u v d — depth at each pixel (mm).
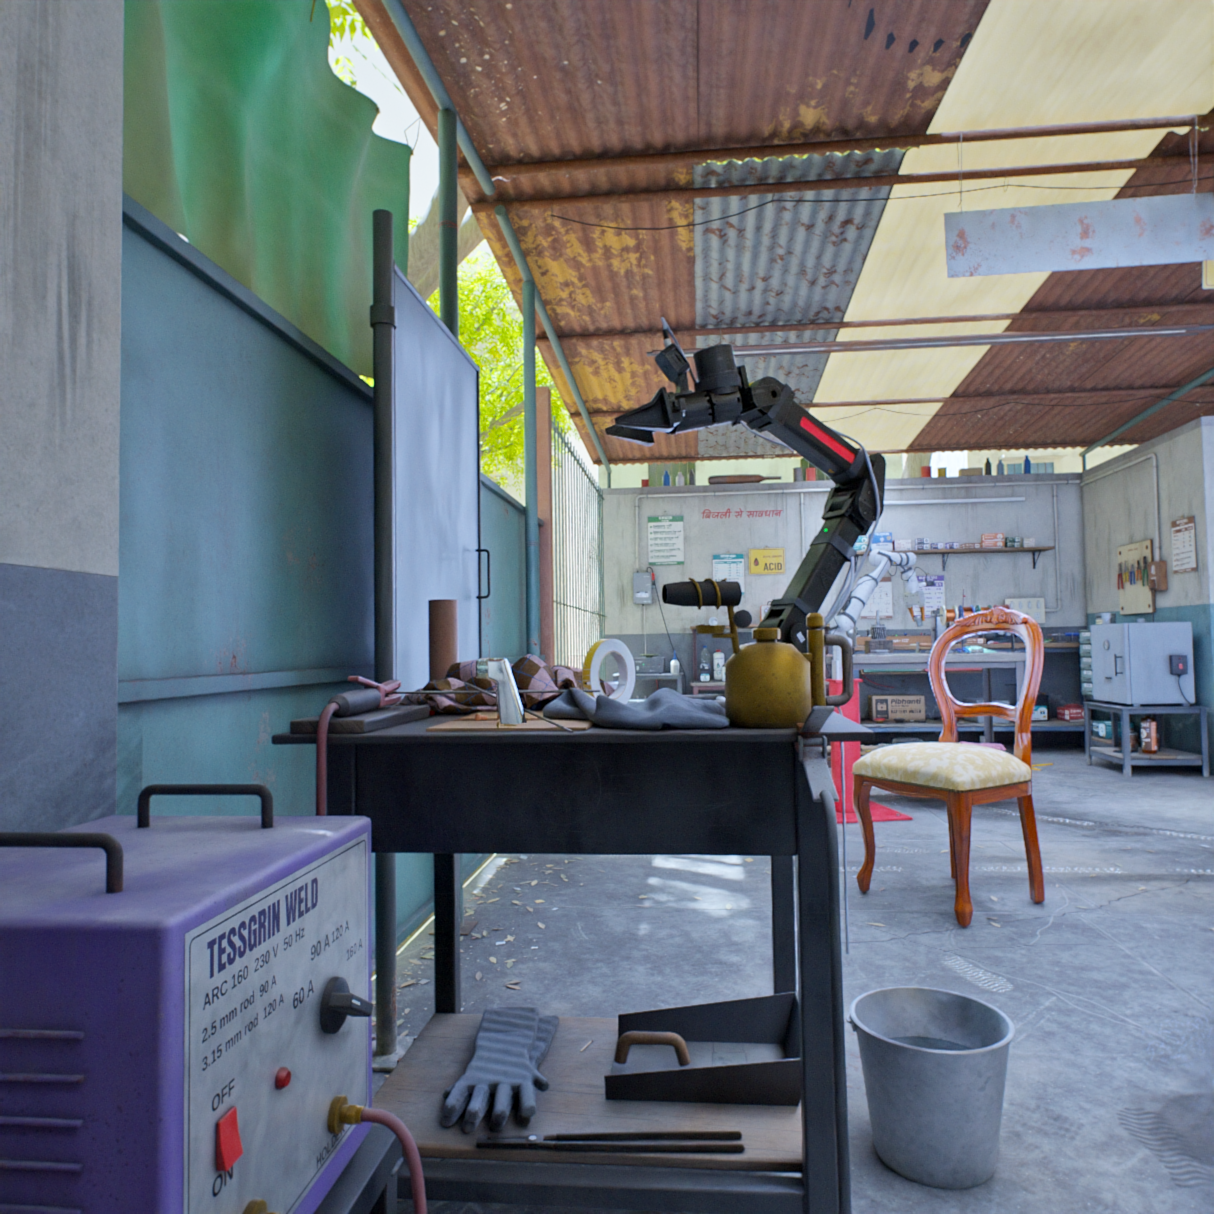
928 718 7018
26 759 977
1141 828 3832
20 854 812
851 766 4216
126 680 1230
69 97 1066
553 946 2442
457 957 1604
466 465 2518
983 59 2666
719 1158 1123
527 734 1077
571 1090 1297
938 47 2615
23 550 979
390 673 1825
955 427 6584
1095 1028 1873
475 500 2611
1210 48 2632
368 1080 948
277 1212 701
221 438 1488
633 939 2489
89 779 1076
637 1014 1465
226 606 1493
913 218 3645
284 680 1649
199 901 651
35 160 1008
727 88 2783
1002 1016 1435
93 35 1111
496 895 2955
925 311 4555
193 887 688
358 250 2356
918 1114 1335
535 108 2877
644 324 4662
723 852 1100
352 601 2033
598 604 6865
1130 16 2478
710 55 2627
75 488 1062
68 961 607
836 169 3311
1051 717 6925
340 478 1980
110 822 959
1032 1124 1506
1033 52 2640
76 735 1055
